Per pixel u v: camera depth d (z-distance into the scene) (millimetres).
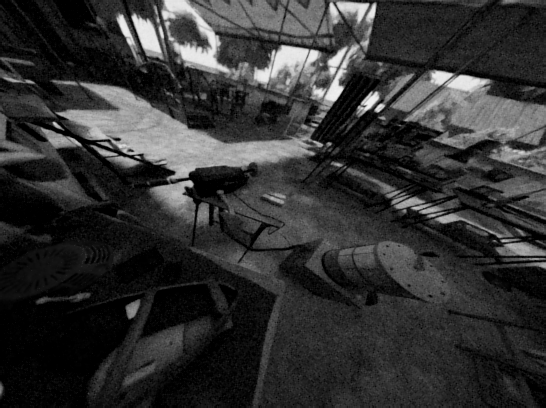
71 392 213
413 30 2613
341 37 11725
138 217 1260
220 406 230
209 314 313
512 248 2225
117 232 404
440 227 1794
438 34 2484
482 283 1538
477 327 1162
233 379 254
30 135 876
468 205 1392
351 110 2754
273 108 4552
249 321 318
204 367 257
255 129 4284
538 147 8882
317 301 1054
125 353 180
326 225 1709
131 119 2867
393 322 1056
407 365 887
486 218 2904
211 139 2965
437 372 892
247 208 689
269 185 2108
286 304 997
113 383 156
